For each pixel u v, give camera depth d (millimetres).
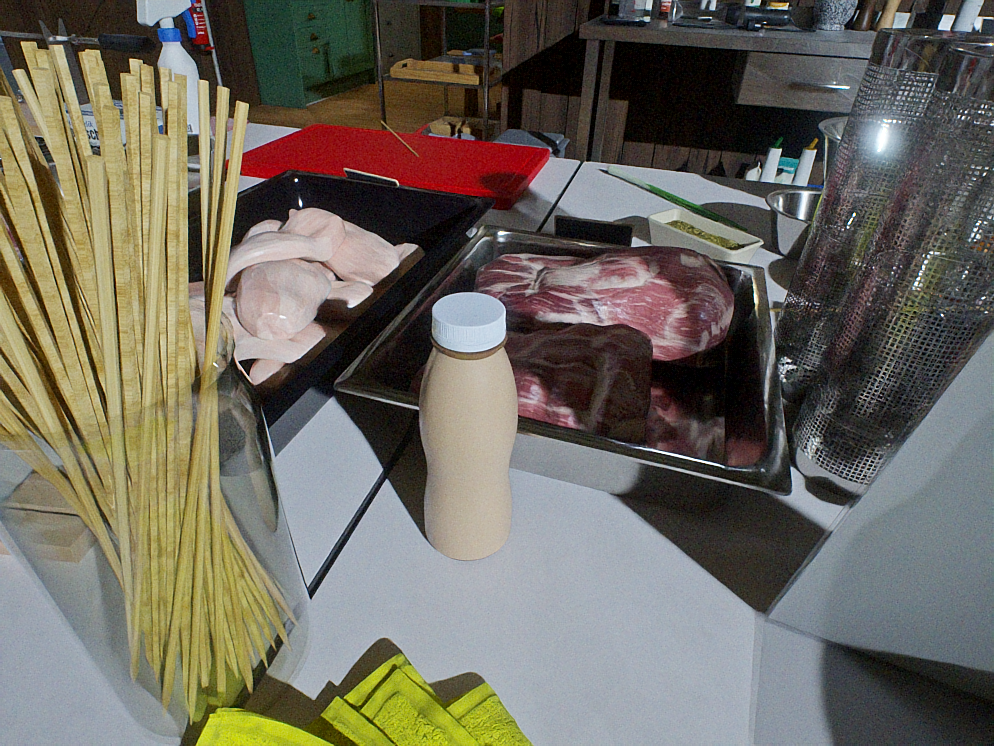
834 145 892
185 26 4235
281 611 359
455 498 362
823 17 2101
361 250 672
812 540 417
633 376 435
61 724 303
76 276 214
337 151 1118
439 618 358
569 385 436
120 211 167
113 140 155
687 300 539
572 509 433
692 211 970
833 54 1813
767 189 1081
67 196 172
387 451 477
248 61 4656
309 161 1059
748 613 368
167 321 212
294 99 4809
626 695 324
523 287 588
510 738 296
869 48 1781
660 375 577
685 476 403
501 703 314
